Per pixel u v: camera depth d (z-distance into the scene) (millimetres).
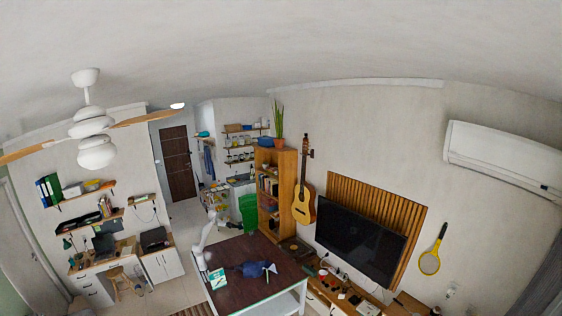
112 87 940
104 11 228
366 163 1638
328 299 1942
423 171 1234
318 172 2173
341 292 1996
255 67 1131
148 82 1093
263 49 763
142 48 514
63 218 1855
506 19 162
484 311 937
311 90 1891
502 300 818
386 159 1467
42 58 264
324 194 2188
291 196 2557
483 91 725
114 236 2391
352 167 1777
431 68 744
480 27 247
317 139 2042
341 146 1812
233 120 3729
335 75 1378
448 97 924
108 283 2285
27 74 285
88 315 1433
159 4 284
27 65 243
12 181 1251
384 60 800
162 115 565
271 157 2853
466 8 206
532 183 536
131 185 2343
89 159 615
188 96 2432
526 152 529
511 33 194
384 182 1540
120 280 2604
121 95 1289
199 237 3846
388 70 993
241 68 1132
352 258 1825
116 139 2029
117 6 232
